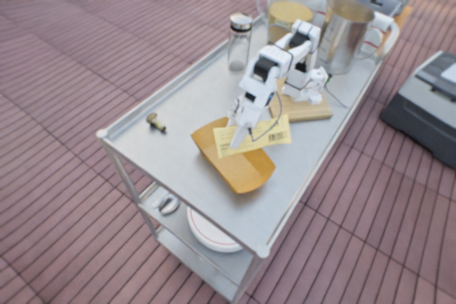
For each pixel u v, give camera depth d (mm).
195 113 722
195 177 603
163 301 1232
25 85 2042
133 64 2254
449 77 1618
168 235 1251
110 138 651
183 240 855
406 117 1836
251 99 472
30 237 1366
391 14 1632
